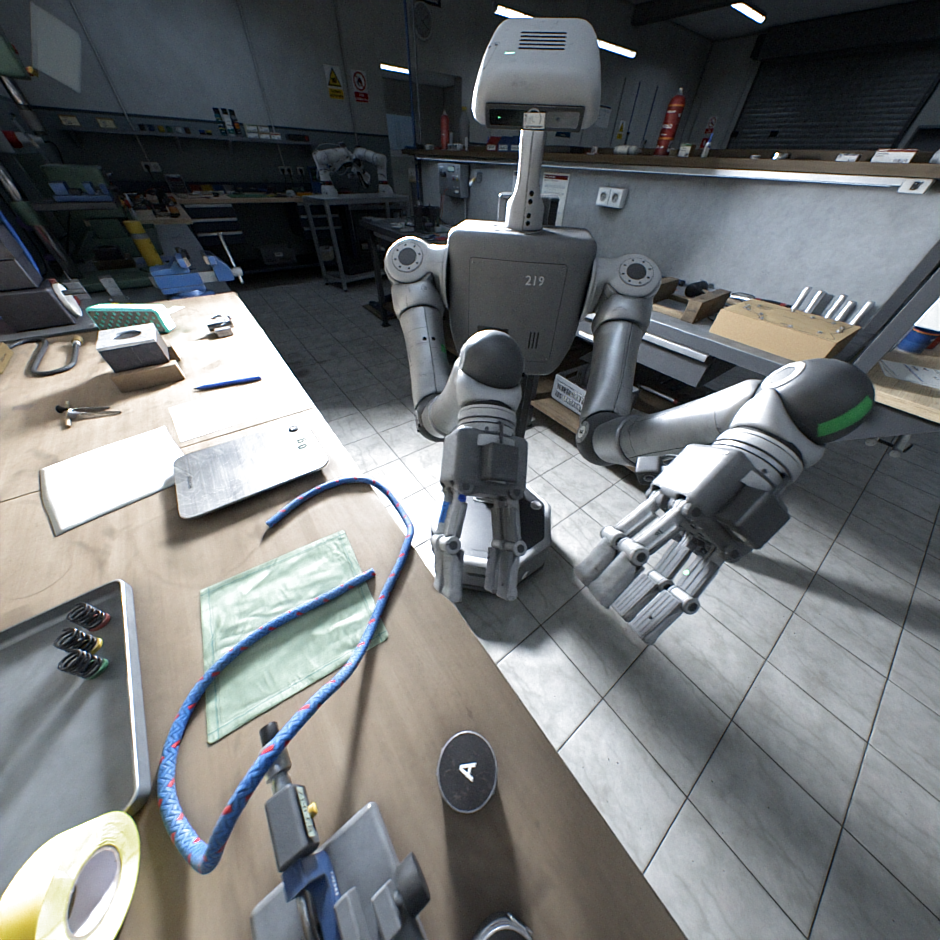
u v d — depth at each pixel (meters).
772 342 1.034
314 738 0.316
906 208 1.065
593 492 1.798
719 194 1.406
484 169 2.325
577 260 0.596
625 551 0.262
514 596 0.311
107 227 1.695
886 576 1.487
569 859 0.267
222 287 1.473
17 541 0.457
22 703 0.325
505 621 1.275
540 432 2.182
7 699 0.327
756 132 7.046
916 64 5.398
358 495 0.543
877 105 5.813
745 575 1.463
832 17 5.677
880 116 5.827
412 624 0.397
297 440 0.612
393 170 9.105
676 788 0.950
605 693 1.114
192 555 0.452
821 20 5.772
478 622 1.269
